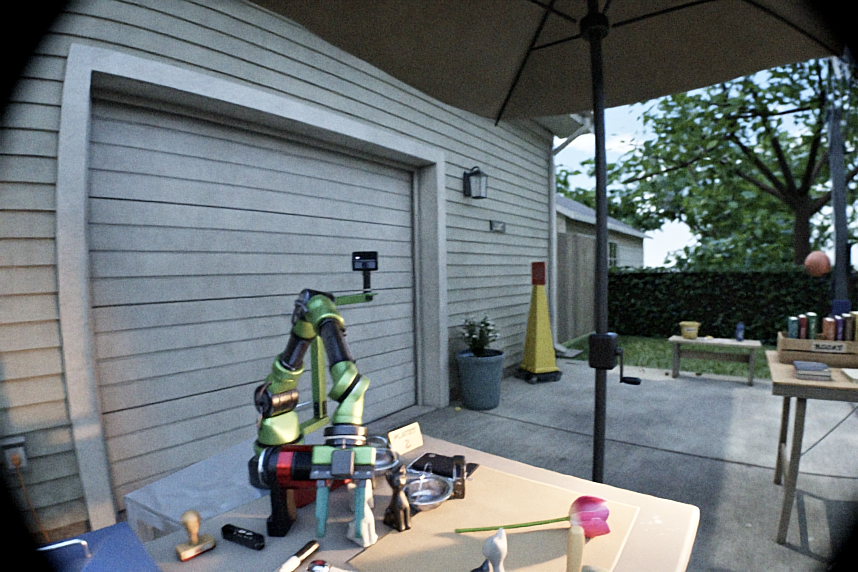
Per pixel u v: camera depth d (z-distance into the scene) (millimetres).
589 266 7489
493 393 3549
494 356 3801
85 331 1605
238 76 2136
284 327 2671
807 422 2856
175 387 2140
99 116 1799
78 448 1569
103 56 1586
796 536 1572
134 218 1962
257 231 2513
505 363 4561
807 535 1558
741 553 1538
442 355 3592
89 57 1539
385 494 843
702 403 3506
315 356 1261
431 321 3608
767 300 5993
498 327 4415
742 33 1592
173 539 661
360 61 2828
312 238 2826
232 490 989
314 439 1328
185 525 615
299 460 689
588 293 7477
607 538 670
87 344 1612
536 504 791
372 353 3290
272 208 2584
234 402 2409
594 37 1334
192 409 2212
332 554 648
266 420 1028
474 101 2219
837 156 3314
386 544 676
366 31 1551
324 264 2909
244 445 1272
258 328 2529
